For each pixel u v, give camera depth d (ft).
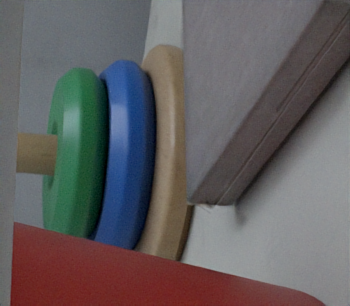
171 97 1.616
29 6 2.233
